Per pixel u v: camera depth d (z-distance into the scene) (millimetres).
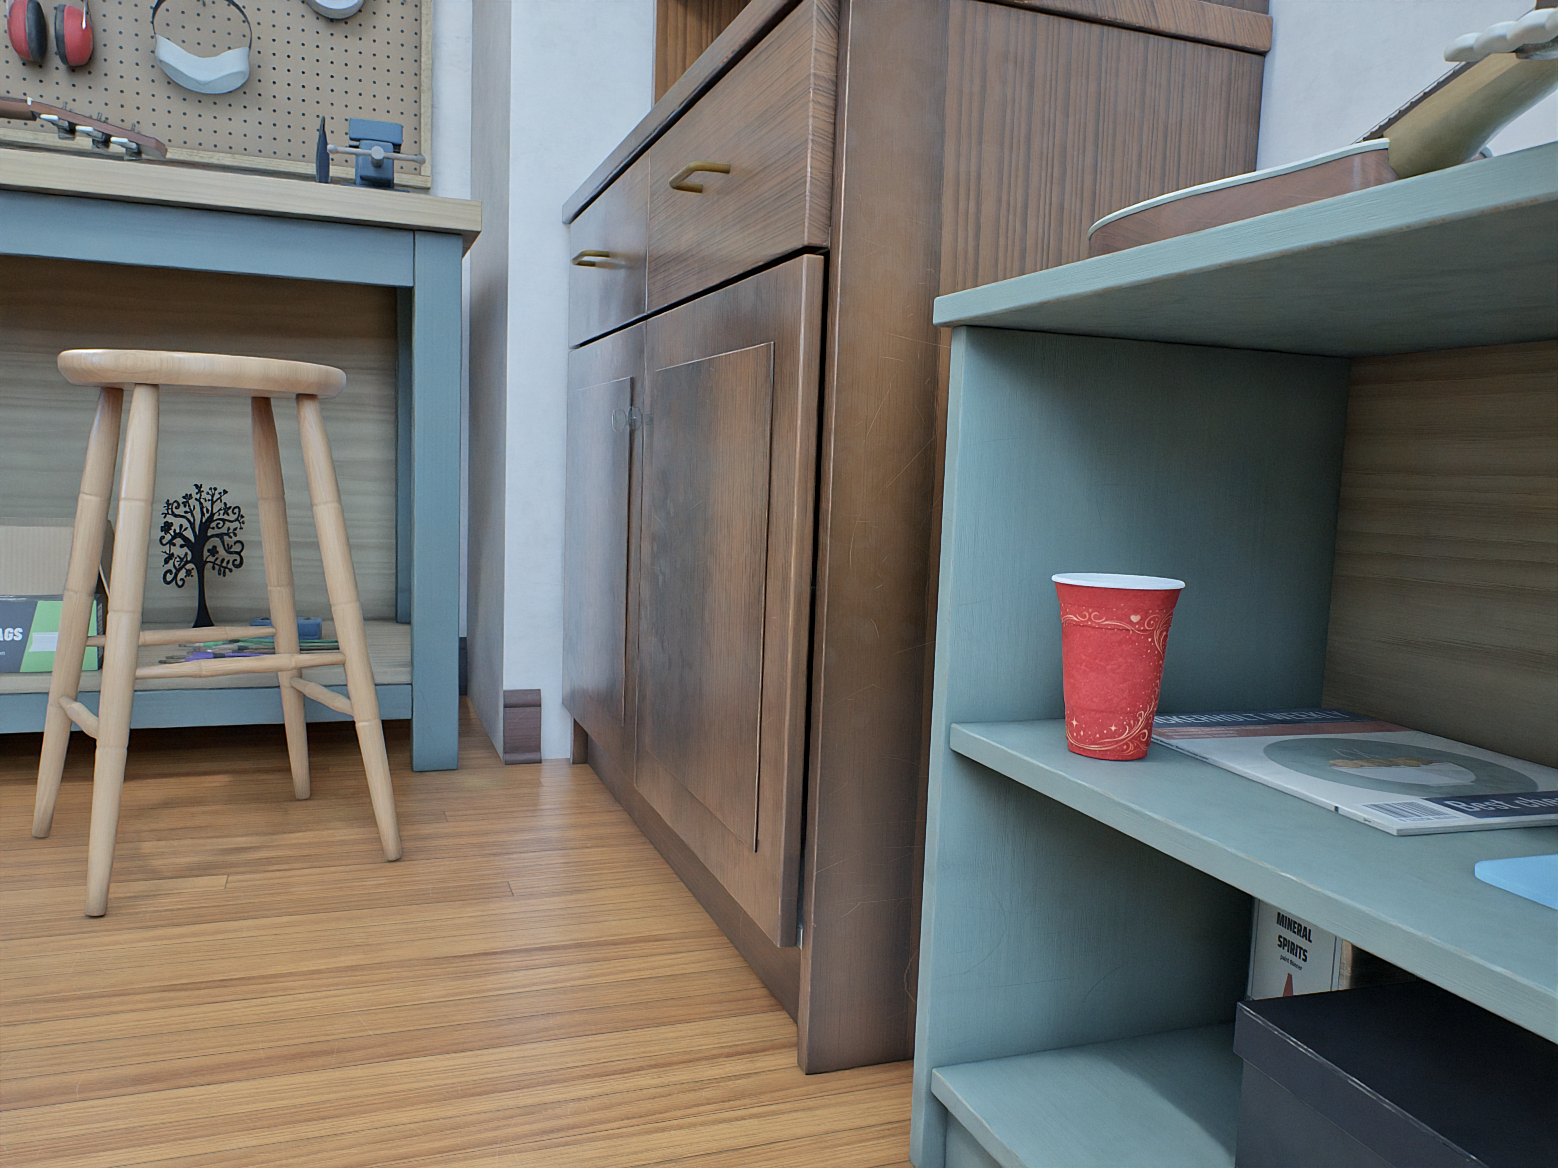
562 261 1931
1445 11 874
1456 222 442
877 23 914
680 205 1277
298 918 1292
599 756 1899
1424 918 486
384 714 1876
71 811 1634
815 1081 990
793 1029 1080
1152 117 1006
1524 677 781
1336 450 920
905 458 964
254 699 1809
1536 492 773
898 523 969
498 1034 1050
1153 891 908
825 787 973
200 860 1461
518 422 1936
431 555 1868
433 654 1887
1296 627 926
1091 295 653
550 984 1153
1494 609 802
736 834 1095
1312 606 929
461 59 2402
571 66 1901
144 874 1406
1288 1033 693
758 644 1036
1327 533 926
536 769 1945
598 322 1677
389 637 2193
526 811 1713
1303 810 641
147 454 1308
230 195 1685
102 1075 958
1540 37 366
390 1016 1076
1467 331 742
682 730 1265
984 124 954
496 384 2050
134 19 2165
